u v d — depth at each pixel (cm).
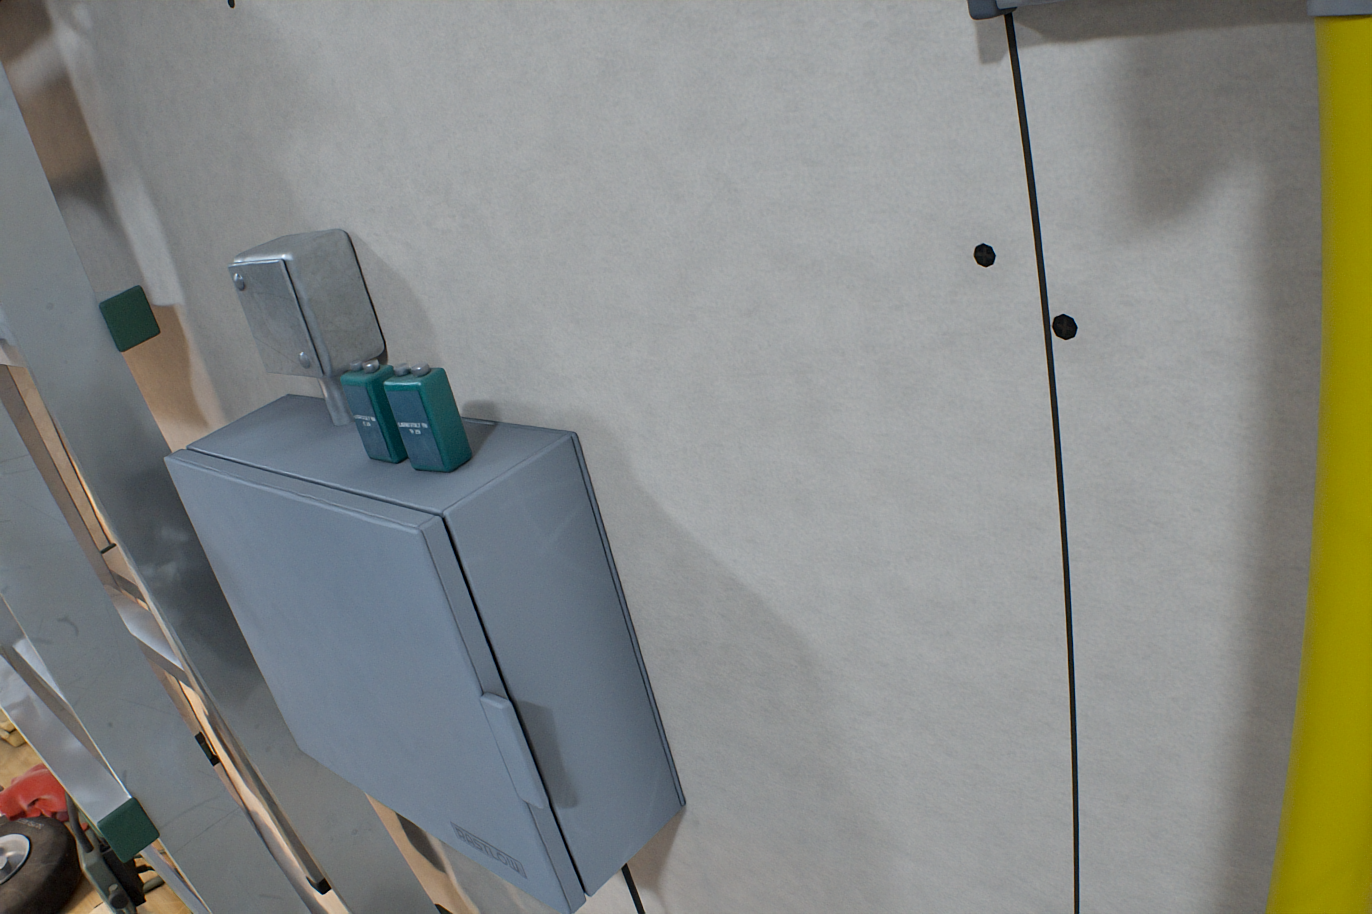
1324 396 16.6
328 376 52.8
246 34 50.6
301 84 49.3
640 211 38.5
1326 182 15.2
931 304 32.1
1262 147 23.4
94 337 67.8
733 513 42.9
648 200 38.0
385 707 53.3
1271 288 24.8
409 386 44.8
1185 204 25.4
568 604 48.1
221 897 73.0
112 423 68.7
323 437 55.5
